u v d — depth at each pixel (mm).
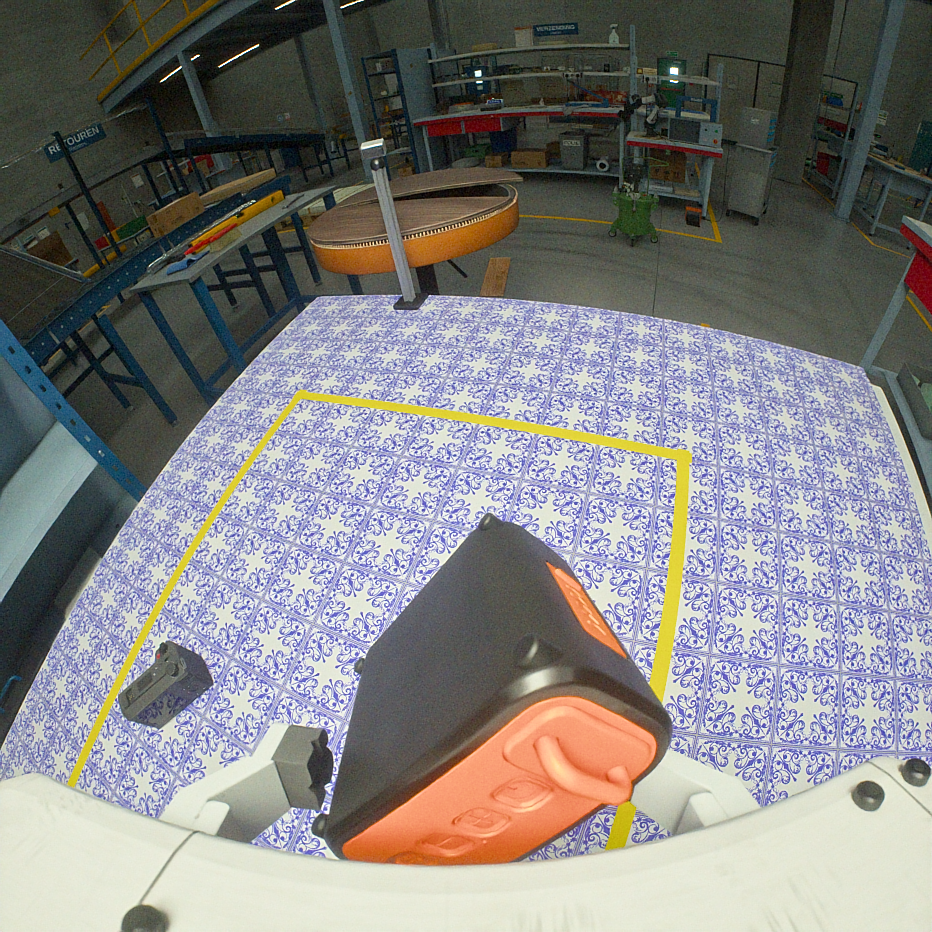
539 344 733
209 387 1777
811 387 596
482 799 63
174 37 3600
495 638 74
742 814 51
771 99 5134
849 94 4216
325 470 611
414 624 117
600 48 2909
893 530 410
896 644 324
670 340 706
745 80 5088
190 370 1690
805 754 288
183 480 647
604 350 704
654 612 422
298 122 9908
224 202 1878
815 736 296
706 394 612
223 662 437
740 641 381
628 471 541
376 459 610
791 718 315
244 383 799
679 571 445
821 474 488
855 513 440
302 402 722
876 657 324
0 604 674
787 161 4049
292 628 461
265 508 581
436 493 559
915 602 344
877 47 1735
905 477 454
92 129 4885
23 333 1489
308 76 6383
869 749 267
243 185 1991
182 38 3639
